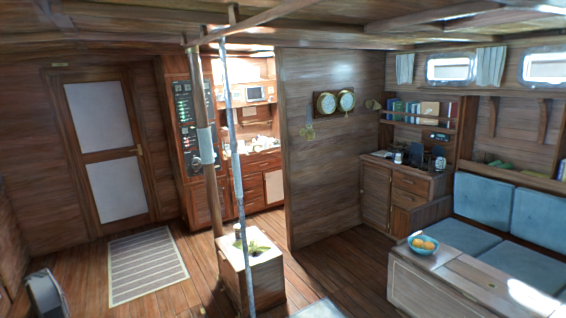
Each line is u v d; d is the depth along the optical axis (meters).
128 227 3.866
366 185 3.375
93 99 3.379
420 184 2.743
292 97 2.778
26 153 3.165
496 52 2.242
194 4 1.073
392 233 3.169
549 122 2.276
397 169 2.966
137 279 2.922
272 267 2.374
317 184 3.167
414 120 3.122
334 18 1.396
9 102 3.009
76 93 3.290
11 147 3.094
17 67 2.980
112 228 3.774
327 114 3.000
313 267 2.933
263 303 2.412
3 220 2.920
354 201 3.508
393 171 2.989
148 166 3.784
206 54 3.063
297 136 2.903
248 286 2.186
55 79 3.166
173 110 3.206
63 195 3.412
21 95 3.042
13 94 3.010
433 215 2.719
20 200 3.230
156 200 3.928
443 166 2.788
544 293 1.490
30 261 3.340
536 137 2.365
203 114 2.389
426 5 1.164
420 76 2.936
